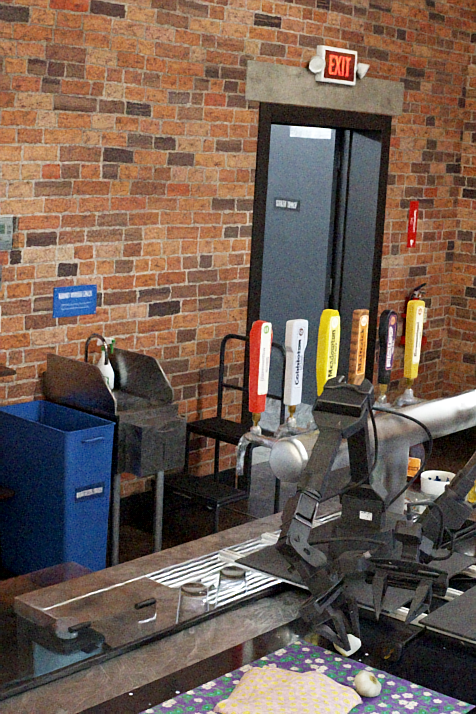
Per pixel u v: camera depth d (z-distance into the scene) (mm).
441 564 2380
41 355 5077
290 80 6136
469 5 7475
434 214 7497
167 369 5735
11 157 4780
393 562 2007
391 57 6855
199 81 5602
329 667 1924
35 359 5053
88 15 4983
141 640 1984
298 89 6200
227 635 2060
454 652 2011
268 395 5618
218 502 5278
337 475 6760
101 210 5231
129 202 5361
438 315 7725
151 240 5513
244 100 5882
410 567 2000
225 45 5706
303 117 6263
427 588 1947
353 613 1994
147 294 5547
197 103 5615
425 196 7379
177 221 5634
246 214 6031
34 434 4681
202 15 5544
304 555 1965
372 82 6727
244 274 6091
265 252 7551
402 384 7496
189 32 5493
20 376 4999
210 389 6014
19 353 4976
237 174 5928
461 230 7710
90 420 4847
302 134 7234
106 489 4767
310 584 1973
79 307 5206
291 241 7371
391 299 7241
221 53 5693
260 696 1741
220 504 5296
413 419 2298
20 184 4841
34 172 4890
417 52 7068
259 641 2013
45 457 4651
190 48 5516
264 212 6125
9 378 4951
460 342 7789
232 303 6050
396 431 2722
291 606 2214
